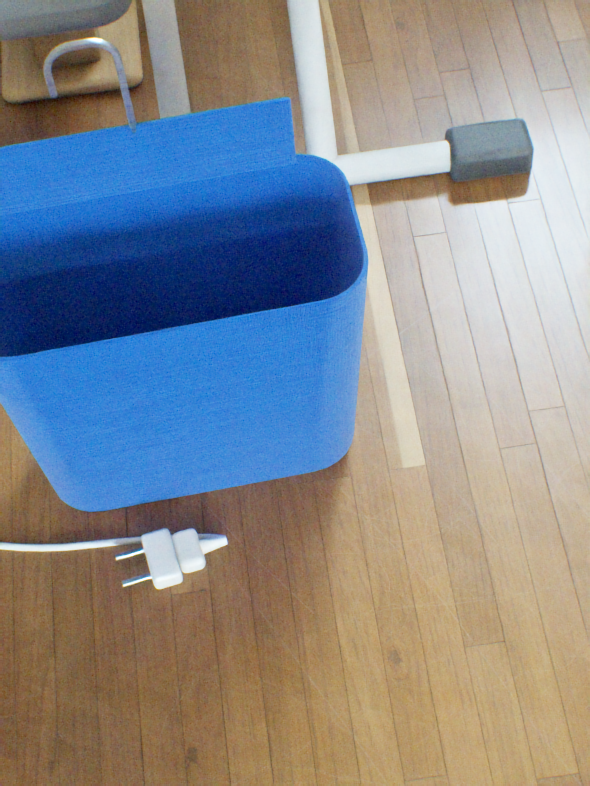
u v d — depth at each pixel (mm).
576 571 846
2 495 902
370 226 1007
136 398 778
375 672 818
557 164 1028
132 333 884
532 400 916
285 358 771
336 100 1079
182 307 873
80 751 803
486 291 967
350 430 880
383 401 923
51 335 872
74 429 794
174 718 811
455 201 1014
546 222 998
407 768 785
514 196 1013
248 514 882
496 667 815
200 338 738
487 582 845
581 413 908
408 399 922
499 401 917
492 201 1012
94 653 836
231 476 878
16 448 921
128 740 805
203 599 852
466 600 840
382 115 1067
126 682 825
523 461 891
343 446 885
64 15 980
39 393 756
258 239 838
